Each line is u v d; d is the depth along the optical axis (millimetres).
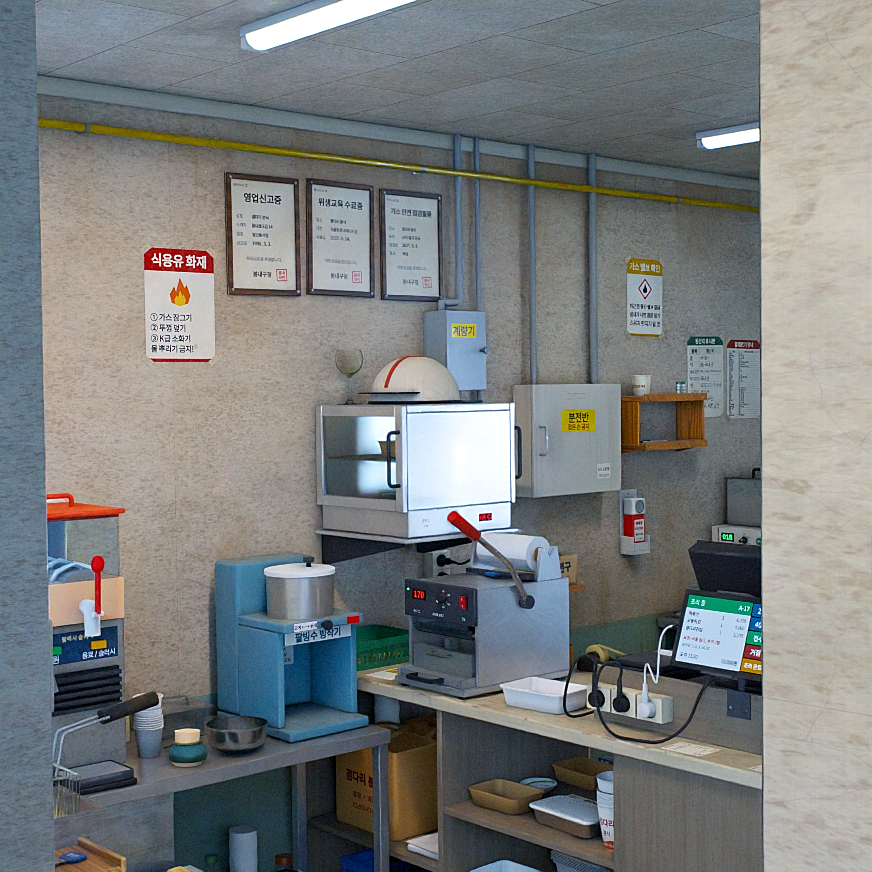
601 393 4671
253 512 3877
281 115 3897
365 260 4113
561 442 4548
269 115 3870
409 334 4239
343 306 4071
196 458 3753
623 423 4810
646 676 3162
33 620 1269
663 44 3201
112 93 3553
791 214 441
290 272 3937
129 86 3573
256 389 3876
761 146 448
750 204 5354
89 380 3542
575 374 4726
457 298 4318
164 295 3678
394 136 4166
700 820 2928
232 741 3345
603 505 4831
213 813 3809
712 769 2885
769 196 446
